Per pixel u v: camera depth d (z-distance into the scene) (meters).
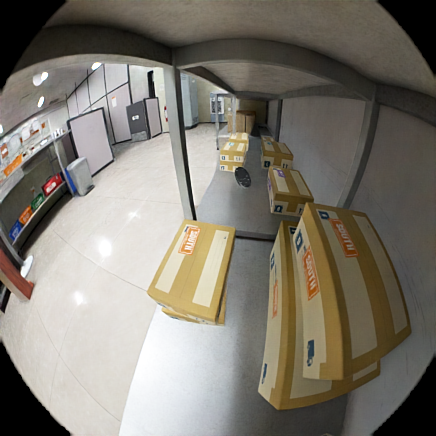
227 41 0.165
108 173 1.626
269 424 0.094
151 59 0.144
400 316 0.050
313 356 0.105
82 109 2.733
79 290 0.467
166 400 0.140
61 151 1.134
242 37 0.153
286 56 0.163
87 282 0.515
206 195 0.666
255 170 0.861
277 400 0.089
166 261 0.277
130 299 0.503
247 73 0.456
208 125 3.775
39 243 0.626
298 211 0.532
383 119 0.170
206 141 2.279
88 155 1.469
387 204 0.208
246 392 0.165
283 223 0.322
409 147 0.099
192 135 2.752
